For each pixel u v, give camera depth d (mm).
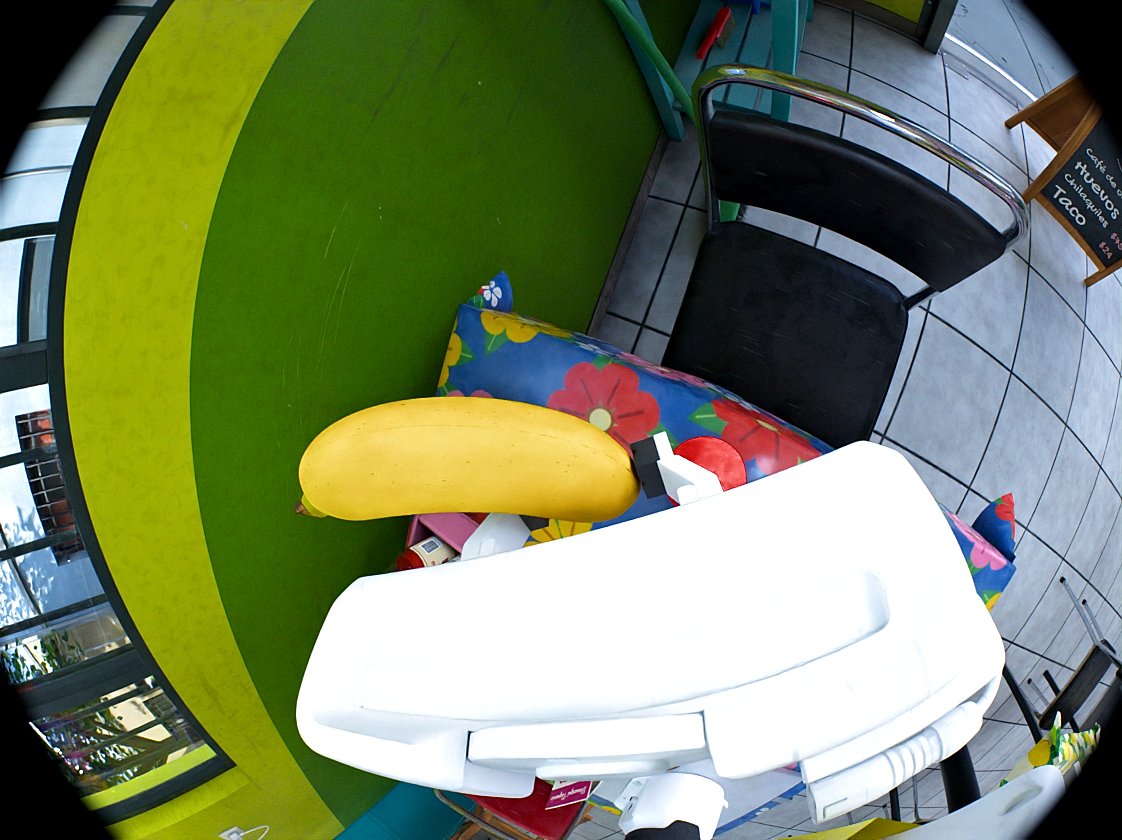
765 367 584
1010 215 502
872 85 633
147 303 179
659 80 669
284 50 159
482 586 104
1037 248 462
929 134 153
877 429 860
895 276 773
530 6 337
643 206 1037
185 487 271
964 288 666
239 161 200
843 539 72
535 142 538
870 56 589
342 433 102
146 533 224
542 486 113
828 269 514
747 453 347
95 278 116
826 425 551
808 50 693
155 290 183
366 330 447
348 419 107
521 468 109
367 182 340
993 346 641
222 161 185
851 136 731
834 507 79
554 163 610
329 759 680
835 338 526
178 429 250
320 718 70
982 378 676
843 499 79
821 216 355
